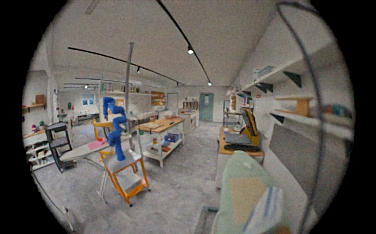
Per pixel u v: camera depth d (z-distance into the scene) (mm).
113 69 2287
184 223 691
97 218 373
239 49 1451
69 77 1520
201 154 2462
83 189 665
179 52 1834
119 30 808
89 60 1263
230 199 380
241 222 220
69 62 861
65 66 860
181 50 1743
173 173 1694
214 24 899
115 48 1243
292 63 287
